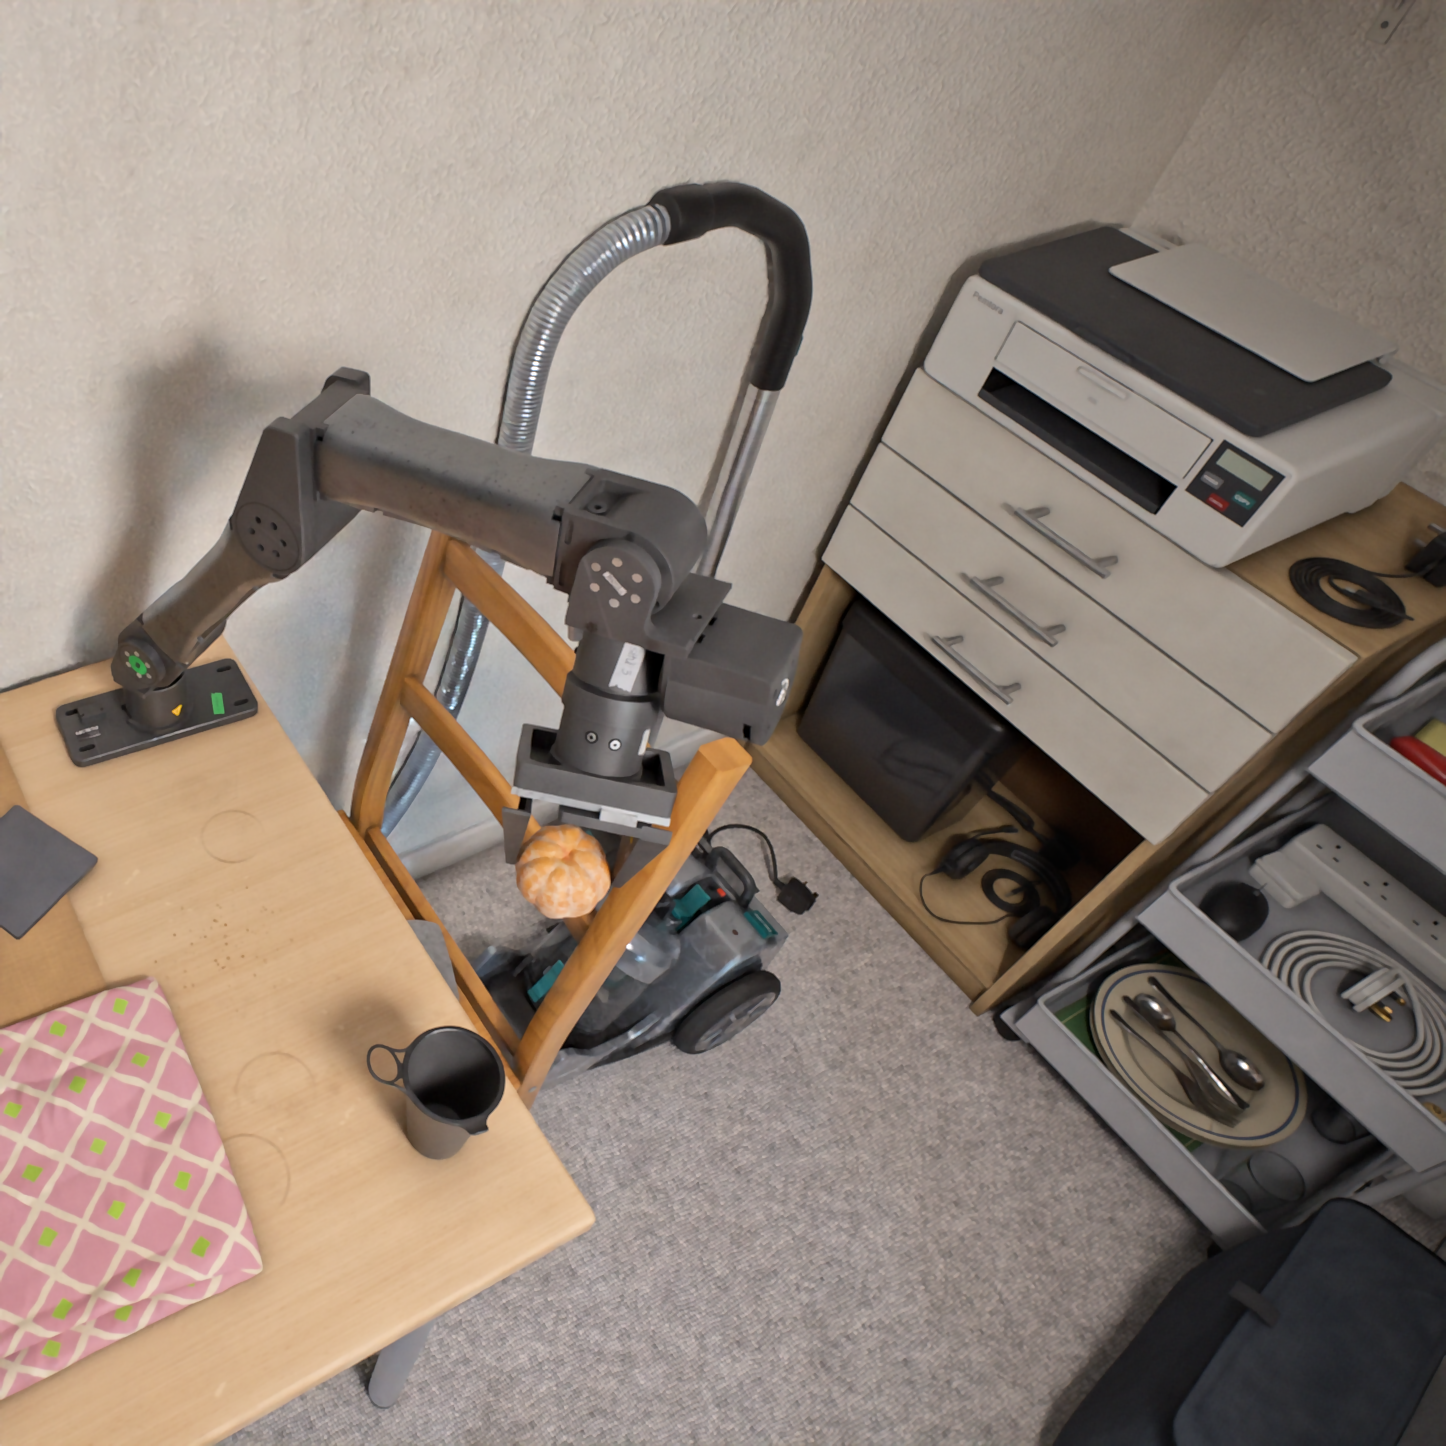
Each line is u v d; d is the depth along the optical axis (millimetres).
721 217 1096
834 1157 1616
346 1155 851
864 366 1465
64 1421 737
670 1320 1474
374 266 1007
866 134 1172
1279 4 1308
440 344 1106
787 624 665
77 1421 737
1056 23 1185
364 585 1312
